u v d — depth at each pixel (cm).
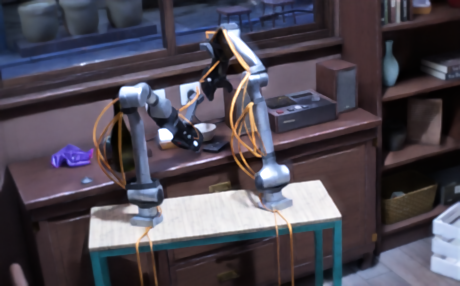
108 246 246.1
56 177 282.5
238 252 310.7
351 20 335.5
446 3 361.7
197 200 274.0
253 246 312.9
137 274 293.9
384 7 320.6
